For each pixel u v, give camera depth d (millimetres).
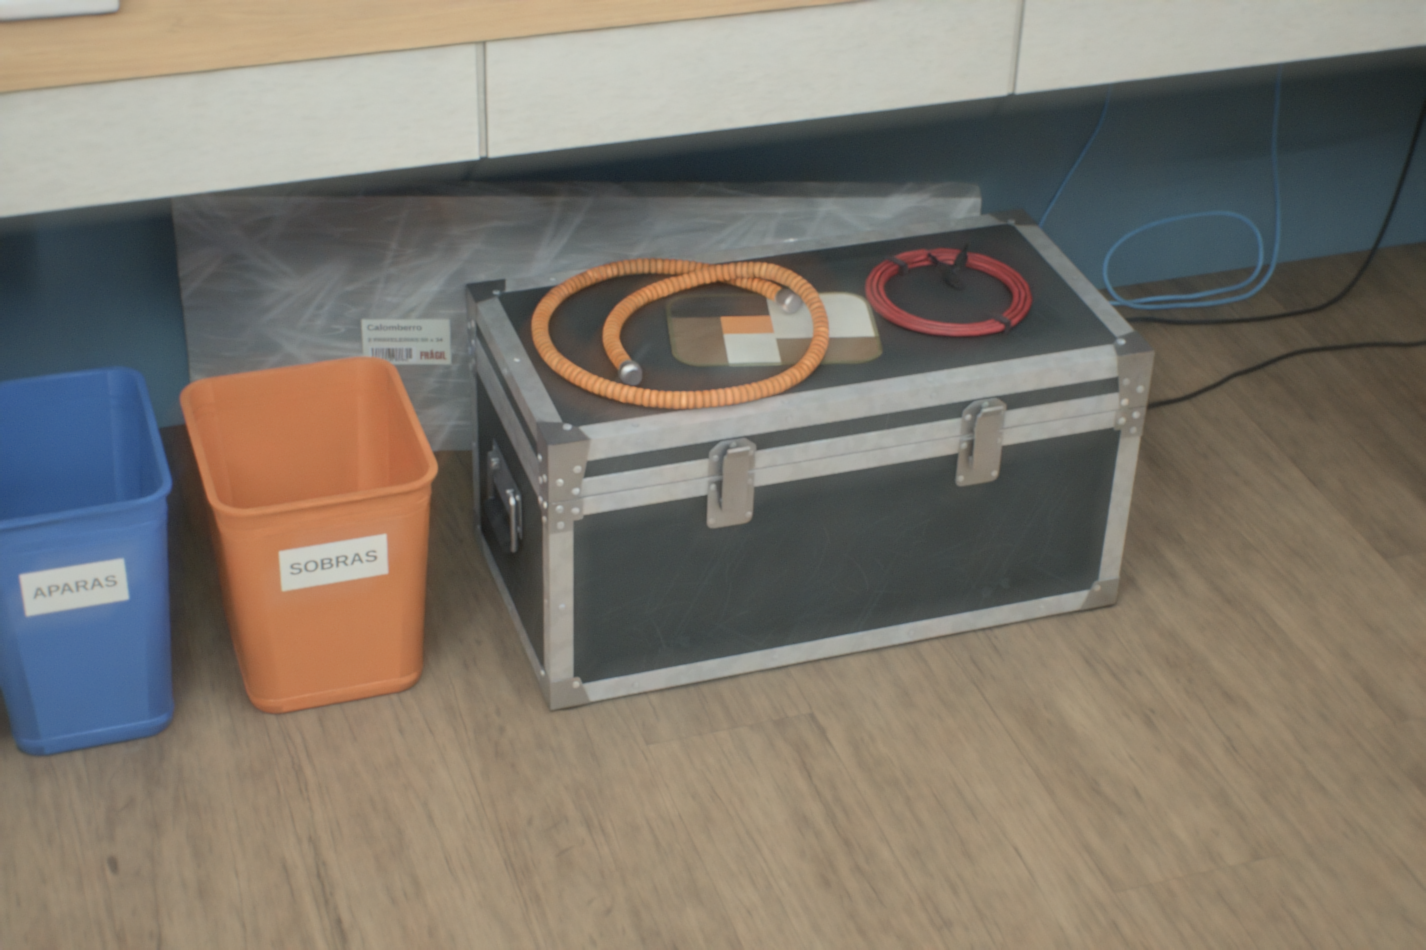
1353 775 2421
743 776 2391
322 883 2247
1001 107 3022
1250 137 3175
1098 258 3203
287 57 1977
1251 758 2438
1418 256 3337
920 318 2479
